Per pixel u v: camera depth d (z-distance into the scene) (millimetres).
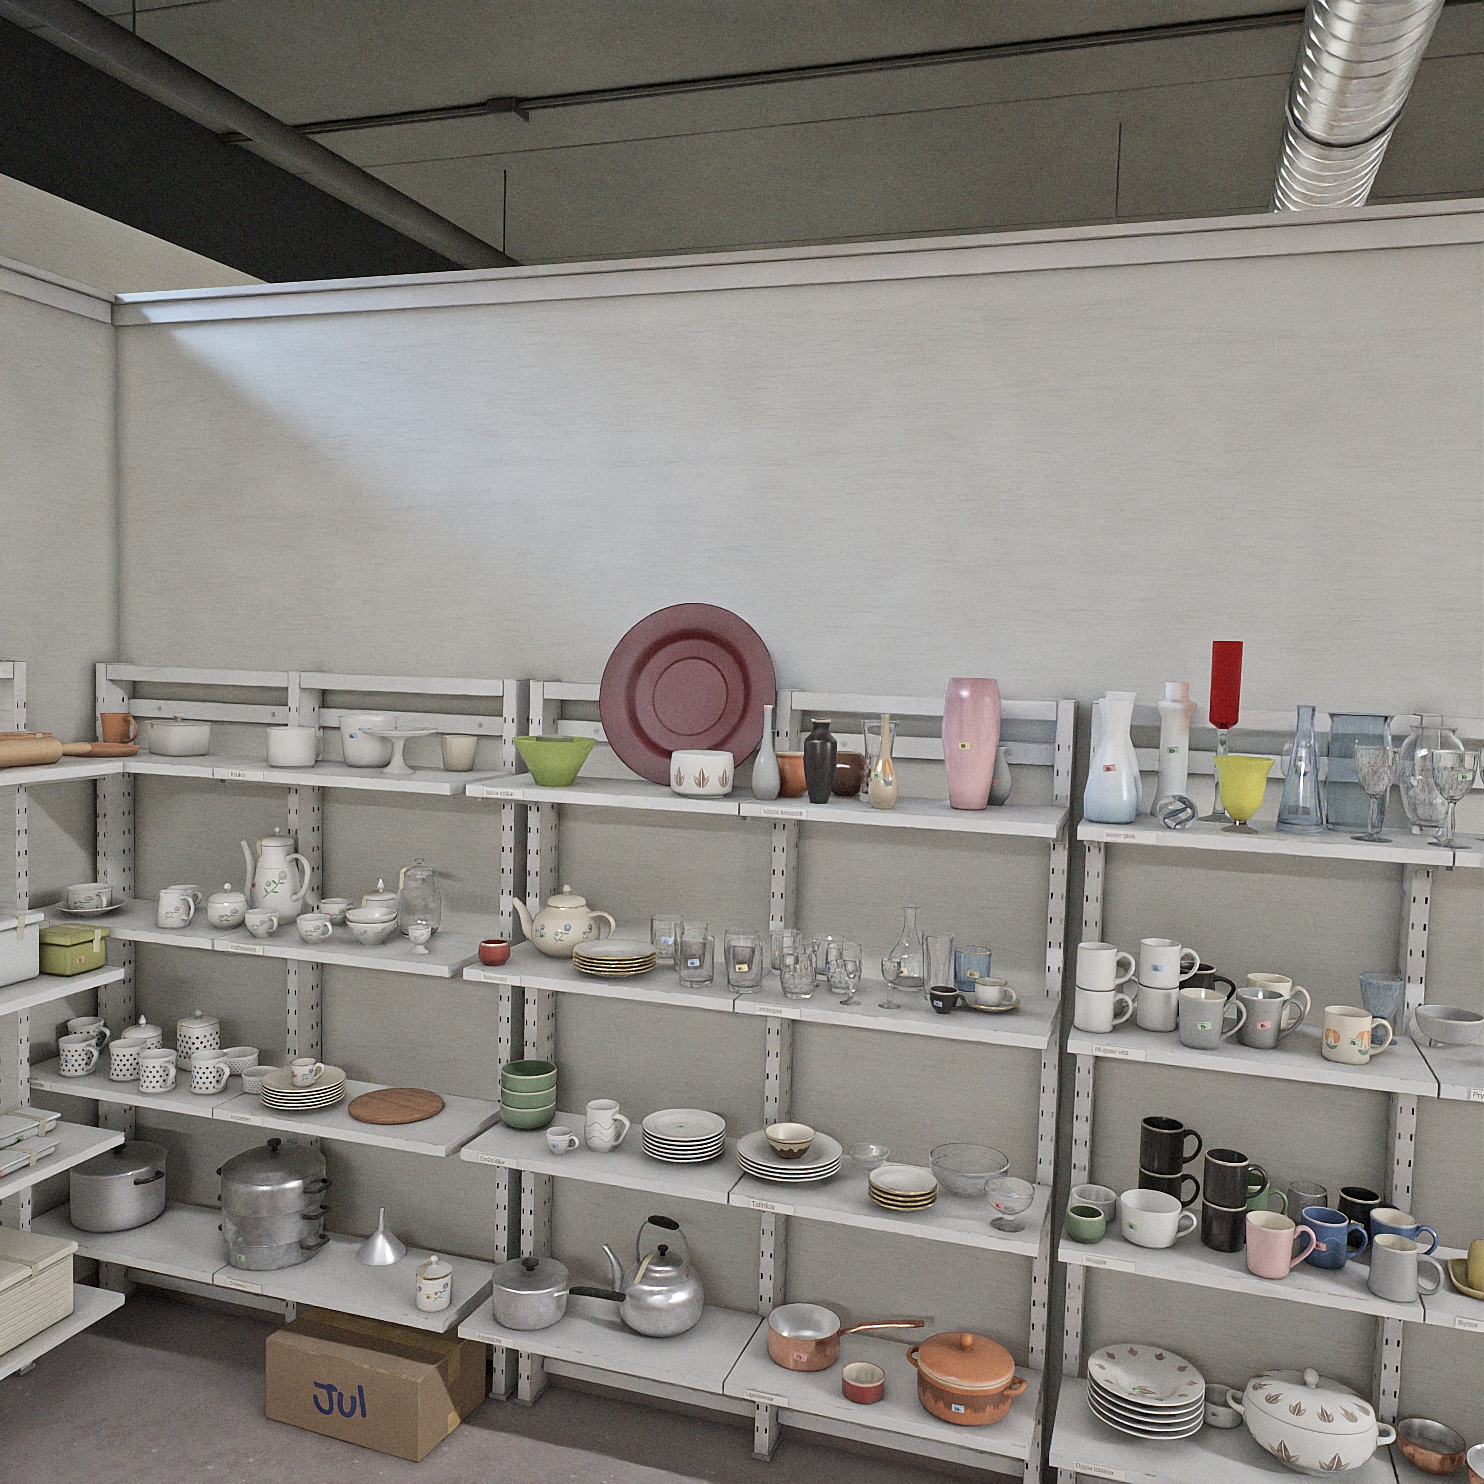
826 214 5214
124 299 3404
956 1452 2876
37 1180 2869
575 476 3064
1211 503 2631
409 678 3124
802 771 2686
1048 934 2684
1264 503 2601
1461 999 2542
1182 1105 2716
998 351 2745
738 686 2852
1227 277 2598
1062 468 2718
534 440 3092
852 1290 2965
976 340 2758
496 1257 3138
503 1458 2931
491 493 3135
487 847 3194
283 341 3293
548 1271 2898
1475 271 2463
